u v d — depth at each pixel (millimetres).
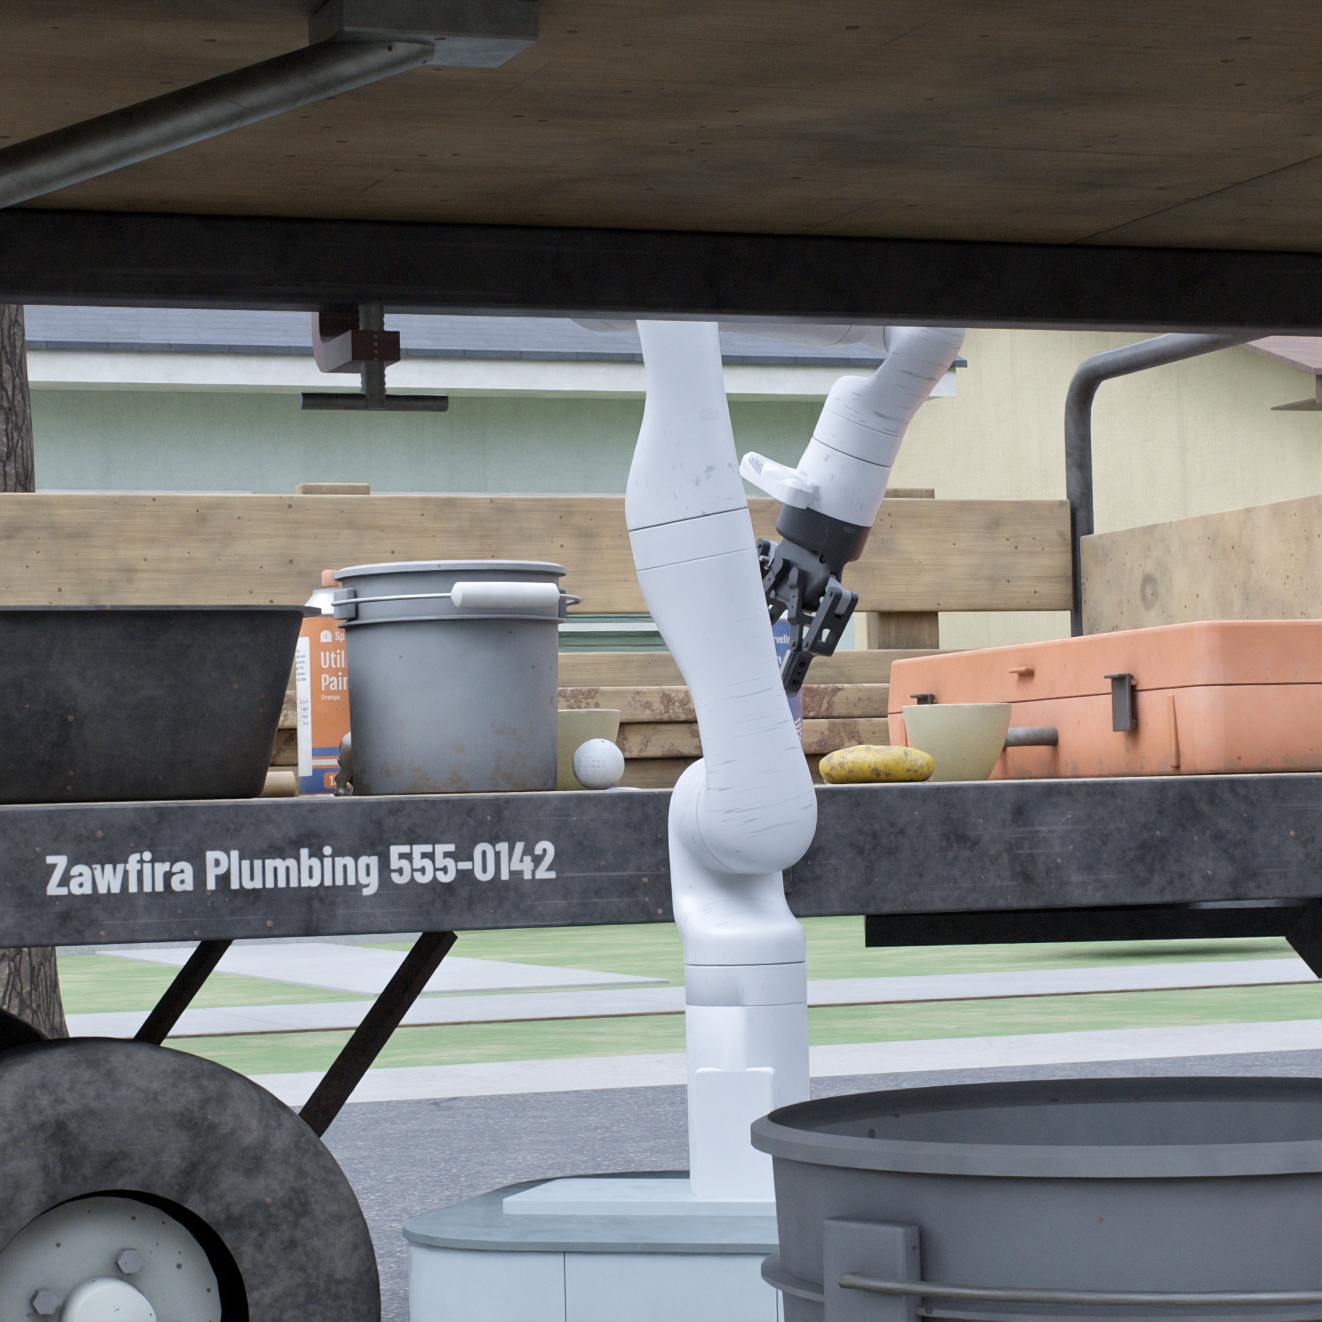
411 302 1409
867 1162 957
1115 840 2916
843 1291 962
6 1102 2618
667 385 2569
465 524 3951
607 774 2839
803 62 1130
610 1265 2415
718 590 2577
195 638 2698
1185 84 1181
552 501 3988
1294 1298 897
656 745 3717
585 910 2752
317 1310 2688
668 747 3721
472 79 1143
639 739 3711
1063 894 2897
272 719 2754
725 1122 2585
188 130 1005
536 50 1102
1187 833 2940
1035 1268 933
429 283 1412
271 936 2665
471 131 1230
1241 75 1169
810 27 1079
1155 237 1503
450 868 2715
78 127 996
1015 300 1502
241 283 1385
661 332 2565
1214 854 2948
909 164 1316
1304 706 3057
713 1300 2394
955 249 1494
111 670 2677
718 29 1079
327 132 1224
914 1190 953
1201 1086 1150
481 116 1204
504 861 2731
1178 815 2938
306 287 1394
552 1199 2598
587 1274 2419
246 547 3862
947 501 4159
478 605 2742
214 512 3851
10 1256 2667
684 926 2622
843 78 1157
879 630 4142
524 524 3975
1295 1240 925
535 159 1285
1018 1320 929
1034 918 4007
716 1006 2592
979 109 1215
